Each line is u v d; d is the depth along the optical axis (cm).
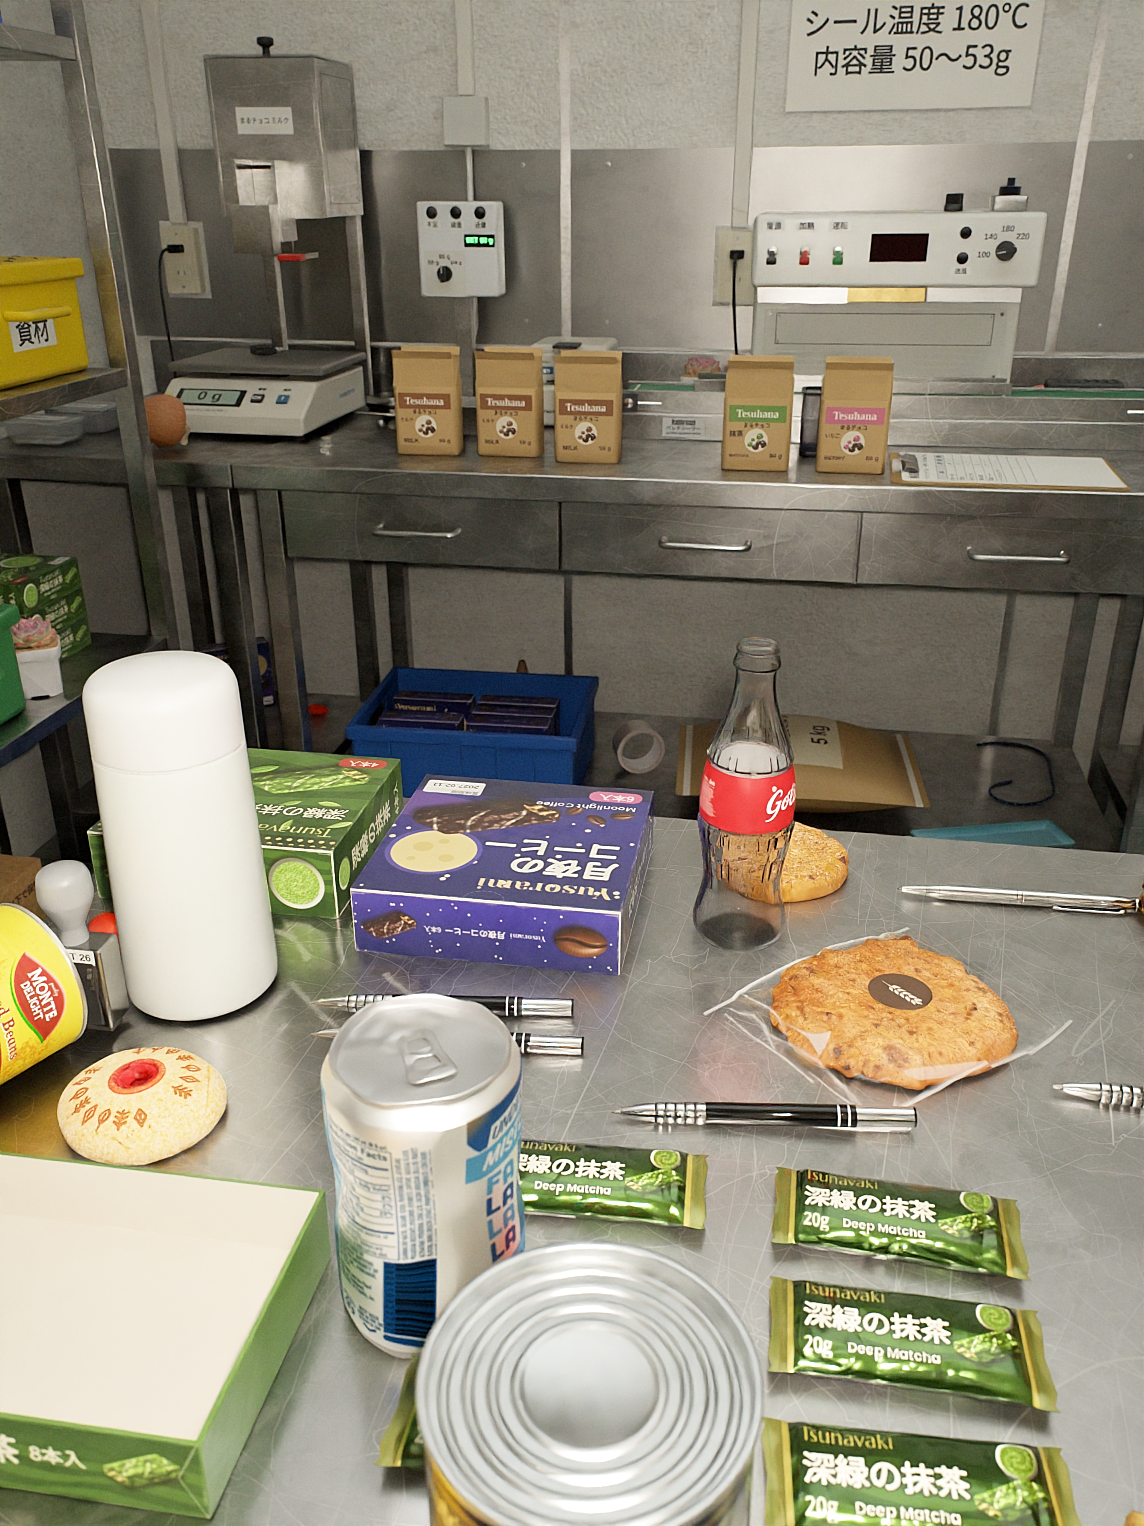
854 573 190.2
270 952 66.1
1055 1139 56.4
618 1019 64.4
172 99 241.2
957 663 259.3
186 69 238.7
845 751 225.6
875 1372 44.3
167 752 58.2
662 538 189.6
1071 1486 40.9
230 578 206.0
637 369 243.9
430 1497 31.0
